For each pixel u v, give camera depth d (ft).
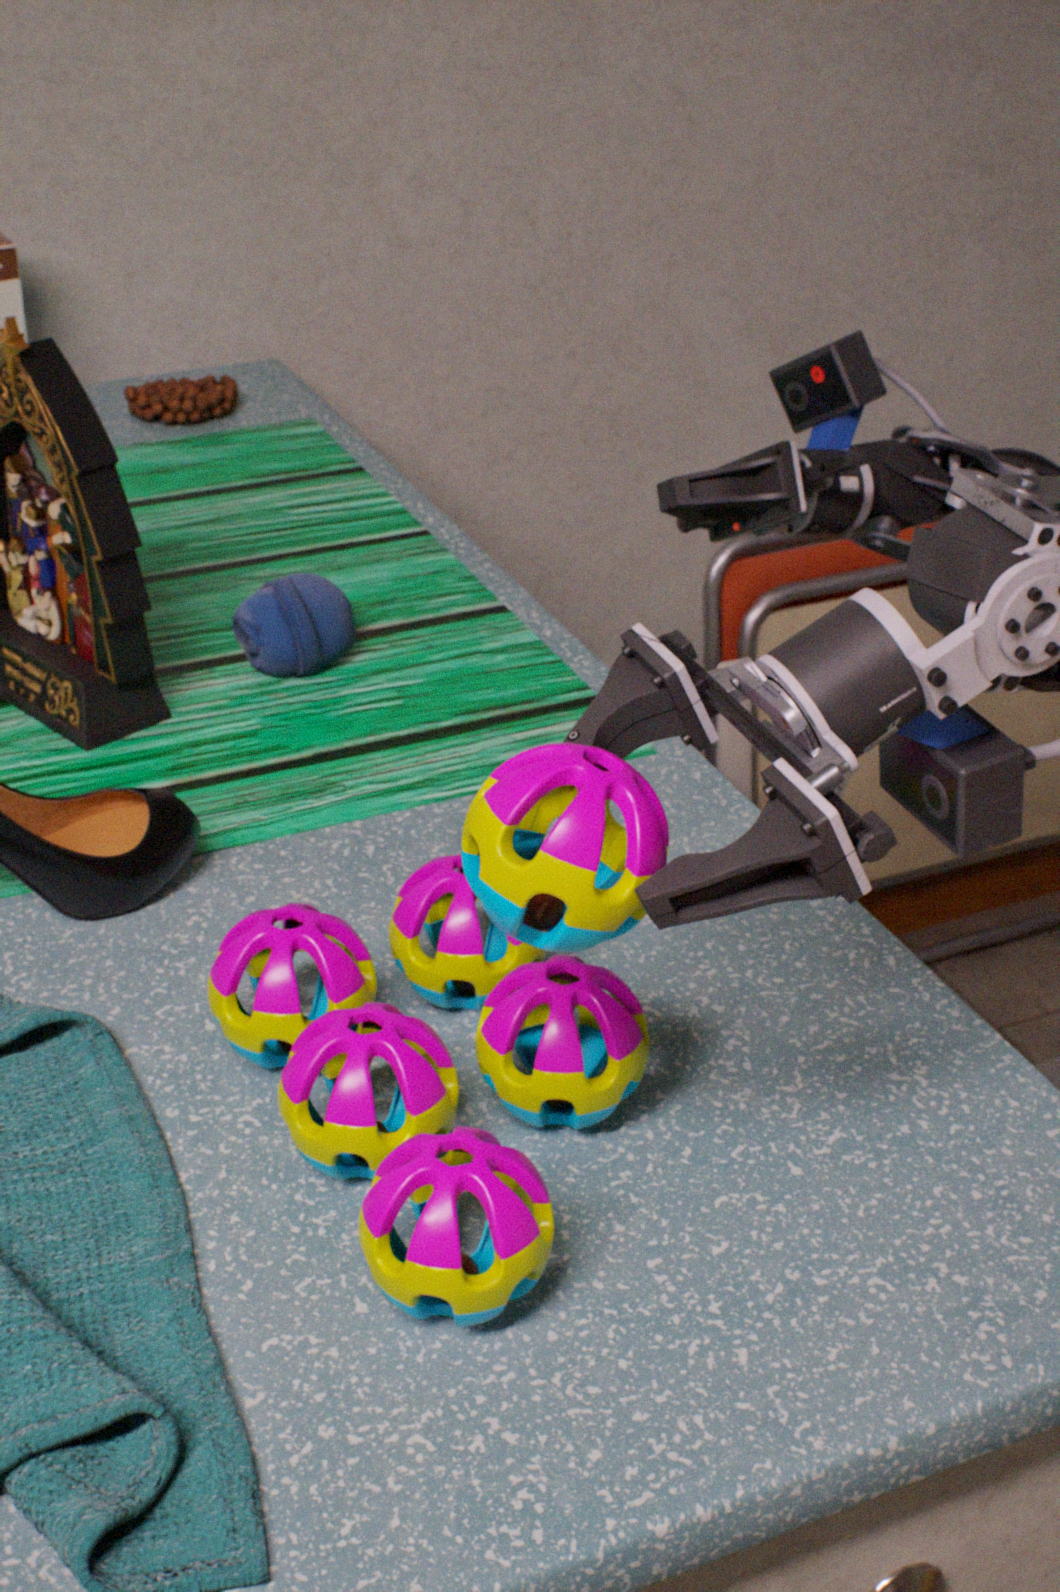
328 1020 3.113
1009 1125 3.315
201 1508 2.616
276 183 6.263
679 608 7.683
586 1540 2.602
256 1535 2.576
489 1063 3.191
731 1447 2.735
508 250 6.698
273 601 4.509
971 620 2.683
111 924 3.763
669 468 7.368
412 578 5.066
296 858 3.965
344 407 6.712
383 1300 2.957
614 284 6.923
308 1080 3.053
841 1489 2.755
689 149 6.805
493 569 5.127
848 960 3.703
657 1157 3.234
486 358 6.848
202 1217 3.100
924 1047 3.487
